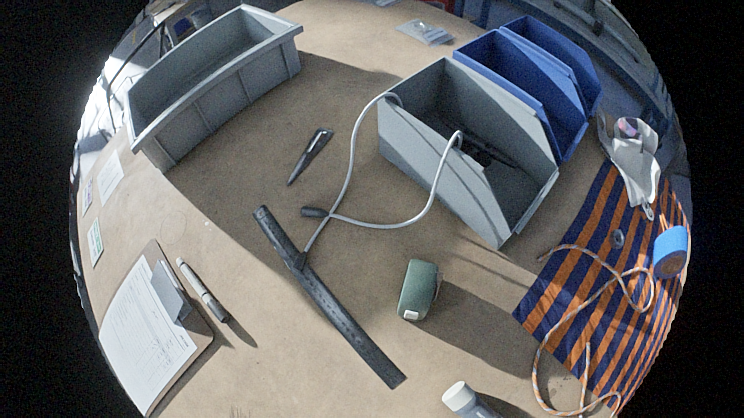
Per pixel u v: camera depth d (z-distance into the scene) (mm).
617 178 480
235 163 505
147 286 398
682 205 724
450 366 357
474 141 467
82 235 443
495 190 466
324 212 440
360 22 706
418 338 376
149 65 2391
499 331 375
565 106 490
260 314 391
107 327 348
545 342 355
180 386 330
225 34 625
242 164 503
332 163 498
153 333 362
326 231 445
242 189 481
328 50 646
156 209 468
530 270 411
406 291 343
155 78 541
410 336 378
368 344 373
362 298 402
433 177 429
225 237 443
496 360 357
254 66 511
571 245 416
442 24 701
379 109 411
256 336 377
